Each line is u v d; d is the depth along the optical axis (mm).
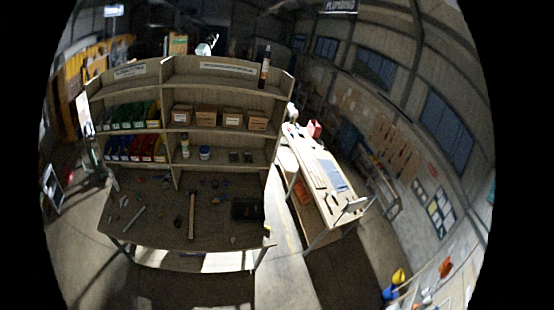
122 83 549
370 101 3733
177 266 1177
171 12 7302
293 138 2505
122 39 2614
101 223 496
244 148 1294
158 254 1151
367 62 3677
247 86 838
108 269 673
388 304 1202
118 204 706
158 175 1077
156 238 743
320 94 6410
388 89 2964
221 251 891
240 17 9997
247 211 1116
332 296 1522
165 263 1130
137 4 3533
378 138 3511
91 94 328
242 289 1421
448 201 999
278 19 10776
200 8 8293
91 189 1045
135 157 768
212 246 887
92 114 389
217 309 1165
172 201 991
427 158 1794
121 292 647
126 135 793
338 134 5117
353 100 4478
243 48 11797
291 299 1452
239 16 9930
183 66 752
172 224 870
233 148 1250
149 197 914
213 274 1436
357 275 1781
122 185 829
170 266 1138
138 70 602
